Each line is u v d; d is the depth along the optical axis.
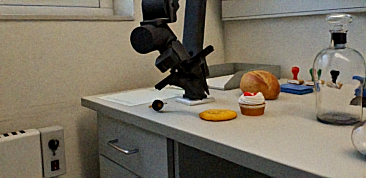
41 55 1.072
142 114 0.832
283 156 0.529
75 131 1.156
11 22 1.010
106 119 1.039
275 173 0.516
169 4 0.755
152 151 0.848
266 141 0.603
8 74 1.009
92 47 1.187
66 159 1.138
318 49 1.266
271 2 1.372
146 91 1.157
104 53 1.218
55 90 1.106
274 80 0.968
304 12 1.263
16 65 1.023
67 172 1.141
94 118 1.201
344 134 0.630
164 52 0.725
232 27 1.591
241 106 0.792
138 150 0.900
